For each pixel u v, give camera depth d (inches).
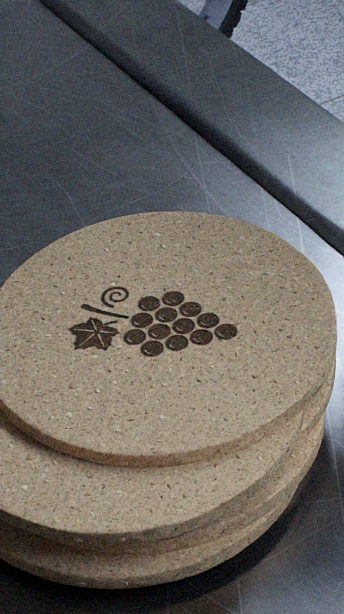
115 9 24.11
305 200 19.89
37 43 23.79
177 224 17.92
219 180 20.62
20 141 21.70
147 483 15.20
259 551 15.64
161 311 16.82
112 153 21.30
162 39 23.28
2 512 15.13
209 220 17.92
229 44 23.03
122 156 21.23
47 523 14.91
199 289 17.03
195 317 16.68
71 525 14.87
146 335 16.54
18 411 15.84
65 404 15.85
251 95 21.89
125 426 15.55
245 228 17.76
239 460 15.33
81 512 14.98
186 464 15.35
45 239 19.90
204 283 17.09
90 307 16.97
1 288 17.32
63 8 24.33
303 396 15.68
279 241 17.53
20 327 16.80
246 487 15.06
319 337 16.29
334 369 16.50
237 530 15.34
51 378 16.16
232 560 15.57
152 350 16.37
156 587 15.38
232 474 15.20
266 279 17.06
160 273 17.28
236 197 20.30
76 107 22.28
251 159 20.70
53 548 15.37
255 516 15.39
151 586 15.39
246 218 19.94
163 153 21.21
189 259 17.42
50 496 15.17
